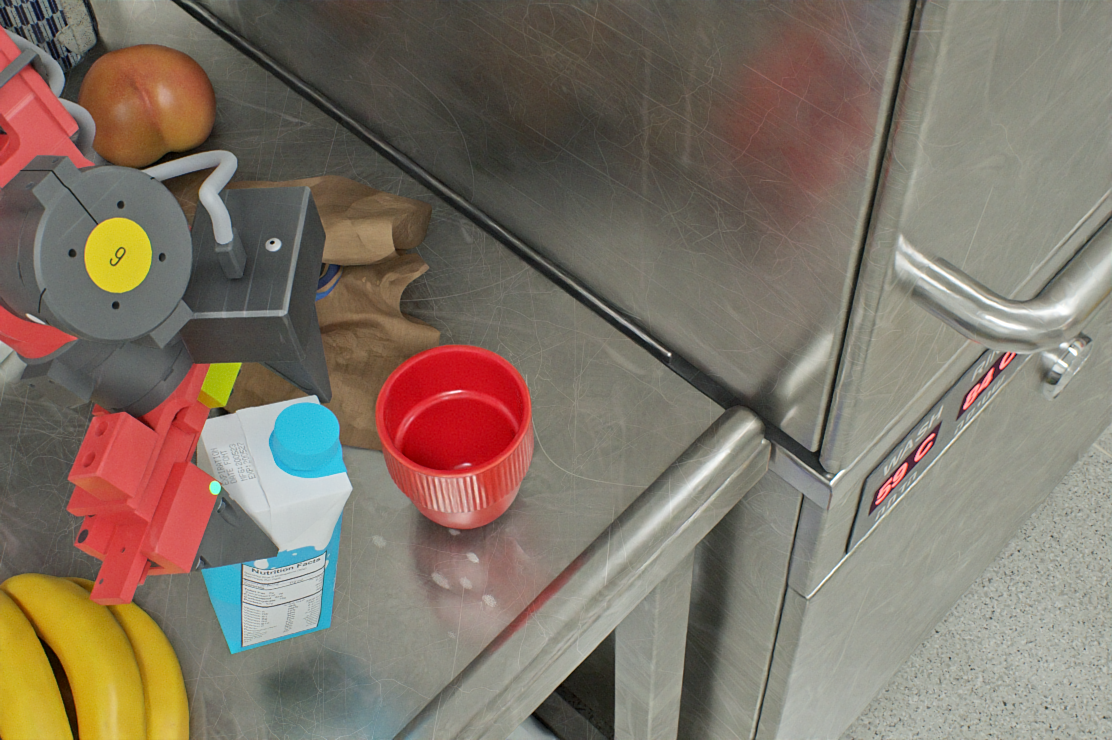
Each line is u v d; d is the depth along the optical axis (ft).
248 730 2.908
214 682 2.960
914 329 2.942
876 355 2.845
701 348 3.210
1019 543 6.221
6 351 3.353
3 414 3.292
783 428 3.183
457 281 3.441
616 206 3.081
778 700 4.178
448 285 3.436
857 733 5.827
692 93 2.654
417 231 3.300
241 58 3.816
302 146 3.660
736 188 2.745
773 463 3.297
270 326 2.023
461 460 3.169
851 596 4.002
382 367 3.286
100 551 2.223
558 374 3.305
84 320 1.824
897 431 3.321
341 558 3.091
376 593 3.049
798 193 2.625
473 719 2.829
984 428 4.049
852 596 4.013
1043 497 5.702
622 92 2.804
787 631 3.843
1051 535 6.235
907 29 2.209
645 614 3.736
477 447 3.159
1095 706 5.853
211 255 2.070
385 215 3.165
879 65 2.279
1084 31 2.657
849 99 2.375
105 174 1.823
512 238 3.500
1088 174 3.288
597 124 2.933
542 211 3.314
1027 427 4.548
